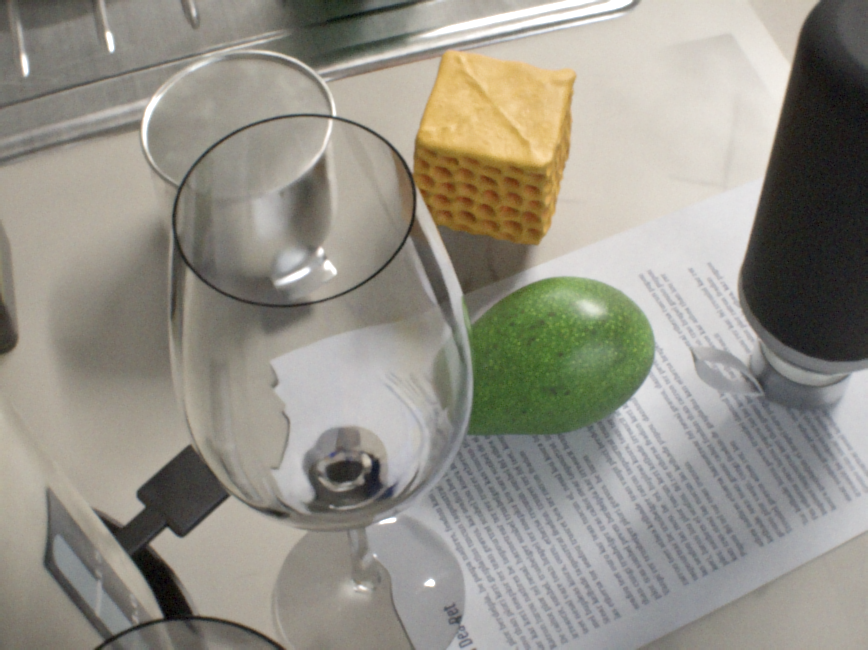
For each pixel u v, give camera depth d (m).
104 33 0.687
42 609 0.348
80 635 0.372
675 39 0.677
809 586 0.515
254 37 0.683
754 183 0.624
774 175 0.461
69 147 0.641
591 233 0.609
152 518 0.489
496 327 0.520
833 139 0.417
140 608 0.427
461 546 0.526
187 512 0.490
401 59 0.667
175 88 0.567
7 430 0.339
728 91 0.657
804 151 0.433
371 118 0.648
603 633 0.506
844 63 0.405
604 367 0.513
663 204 0.618
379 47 0.669
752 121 0.646
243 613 0.512
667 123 0.646
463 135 0.553
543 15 0.681
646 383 0.566
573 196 0.621
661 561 0.521
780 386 0.546
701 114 0.649
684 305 0.587
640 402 0.561
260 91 0.566
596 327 0.512
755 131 0.643
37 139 0.640
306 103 0.561
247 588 0.518
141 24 0.694
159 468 0.547
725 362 0.521
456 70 0.572
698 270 0.597
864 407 0.558
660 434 0.552
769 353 0.547
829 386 0.538
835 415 0.556
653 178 0.627
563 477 0.542
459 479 0.542
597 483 0.541
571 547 0.525
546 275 0.596
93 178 0.631
